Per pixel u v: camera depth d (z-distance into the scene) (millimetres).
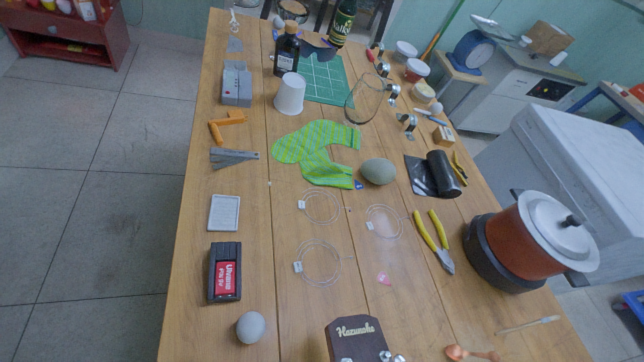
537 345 490
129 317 1018
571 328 535
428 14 2047
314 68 798
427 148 743
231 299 369
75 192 1215
